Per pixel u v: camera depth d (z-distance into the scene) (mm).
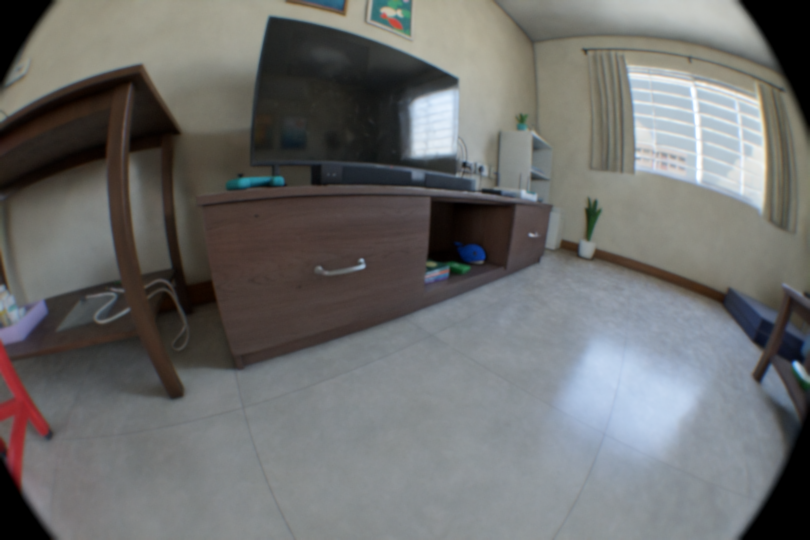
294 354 656
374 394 540
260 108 585
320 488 302
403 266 796
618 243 1839
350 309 713
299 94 641
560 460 328
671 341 618
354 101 764
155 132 494
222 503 220
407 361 665
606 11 818
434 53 1206
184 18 385
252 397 477
